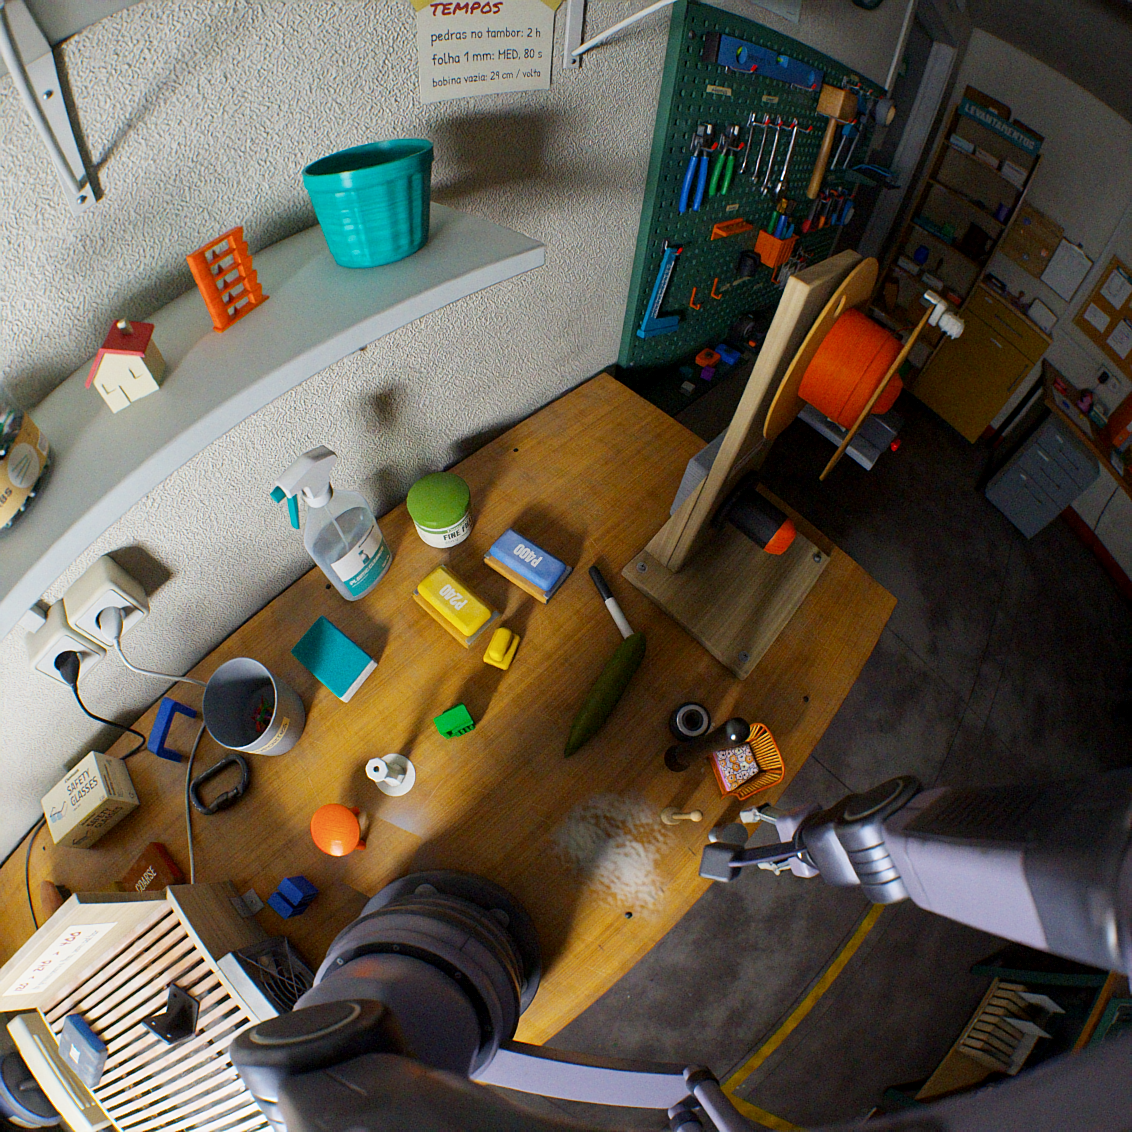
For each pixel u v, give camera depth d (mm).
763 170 754
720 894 1172
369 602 624
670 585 647
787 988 996
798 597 650
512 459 762
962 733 1429
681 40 393
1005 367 1795
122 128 147
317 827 431
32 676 326
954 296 1848
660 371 1062
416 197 265
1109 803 66
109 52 88
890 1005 912
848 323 325
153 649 493
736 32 418
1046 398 1477
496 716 562
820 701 591
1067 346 1585
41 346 204
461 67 306
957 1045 668
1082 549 1999
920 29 774
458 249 309
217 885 381
